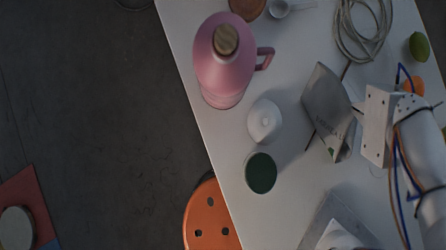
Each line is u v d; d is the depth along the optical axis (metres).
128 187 1.747
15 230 1.682
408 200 0.569
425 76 1.019
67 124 1.758
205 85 0.746
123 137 1.755
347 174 1.009
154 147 1.753
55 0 1.781
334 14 1.025
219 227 1.283
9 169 1.751
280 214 1.006
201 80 0.746
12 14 1.779
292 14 1.026
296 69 1.020
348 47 1.022
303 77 1.019
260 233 1.005
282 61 1.021
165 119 1.758
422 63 1.020
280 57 1.021
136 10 1.769
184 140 1.754
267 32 1.024
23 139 1.756
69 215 1.743
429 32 1.770
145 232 1.739
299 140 1.013
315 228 0.989
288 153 1.012
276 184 1.009
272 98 1.017
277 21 1.025
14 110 1.762
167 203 1.744
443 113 1.015
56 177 1.749
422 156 0.555
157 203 1.744
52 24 1.776
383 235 1.003
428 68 1.020
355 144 1.012
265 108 1.000
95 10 1.778
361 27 1.024
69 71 1.767
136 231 1.740
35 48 1.772
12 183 1.739
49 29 1.775
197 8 1.027
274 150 1.012
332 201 0.991
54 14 1.778
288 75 1.020
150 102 1.761
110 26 1.774
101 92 1.763
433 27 1.771
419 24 1.024
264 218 1.006
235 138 1.014
